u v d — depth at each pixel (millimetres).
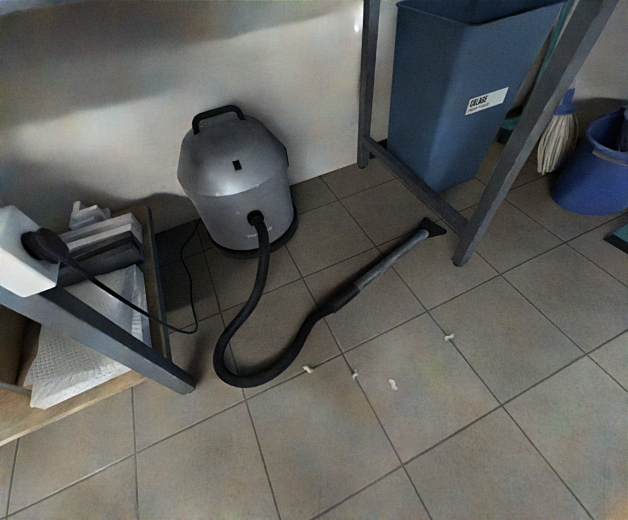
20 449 756
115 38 745
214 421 759
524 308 878
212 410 775
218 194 794
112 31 733
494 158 1340
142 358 587
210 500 658
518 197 1171
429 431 705
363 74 1047
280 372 803
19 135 803
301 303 955
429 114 973
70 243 857
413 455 679
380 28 1000
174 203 1153
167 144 983
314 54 972
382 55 1072
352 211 1198
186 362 863
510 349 808
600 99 1245
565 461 650
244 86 954
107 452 735
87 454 736
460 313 886
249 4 807
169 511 653
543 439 677
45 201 949
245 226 910
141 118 895
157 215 1158
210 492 667
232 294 998
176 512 651
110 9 705
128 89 830
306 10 873
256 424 746
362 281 944
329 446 704
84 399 642
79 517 660
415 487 643
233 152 763
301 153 1236
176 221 1216
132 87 831
